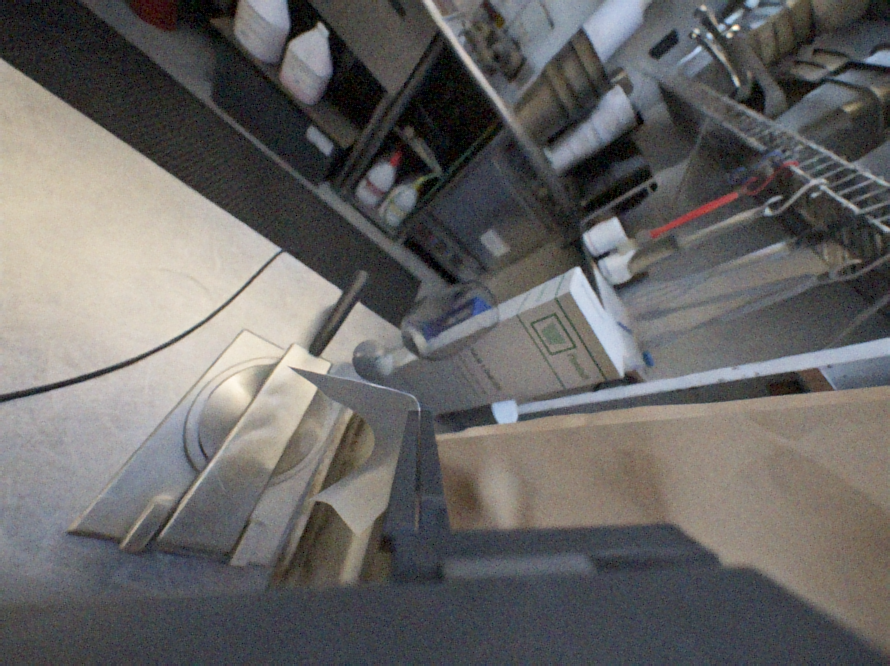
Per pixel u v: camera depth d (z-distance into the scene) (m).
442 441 0.225
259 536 0.229
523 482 0.179
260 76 1.152
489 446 0.196
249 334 0.317
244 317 0.334
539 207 1.402
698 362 0.720
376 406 0.169
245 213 1.186
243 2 1.000
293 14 1.561
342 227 1.525
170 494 0.234
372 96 1.783
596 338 0.278
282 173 1.387
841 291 0.604
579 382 0.311
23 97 0.273
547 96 1.130
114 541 0.208
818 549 0.108
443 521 0.060
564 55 1.059
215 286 0.326
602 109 1.199
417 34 1.014
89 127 0.299
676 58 1.400
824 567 0.106
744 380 0.384
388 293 1.581
